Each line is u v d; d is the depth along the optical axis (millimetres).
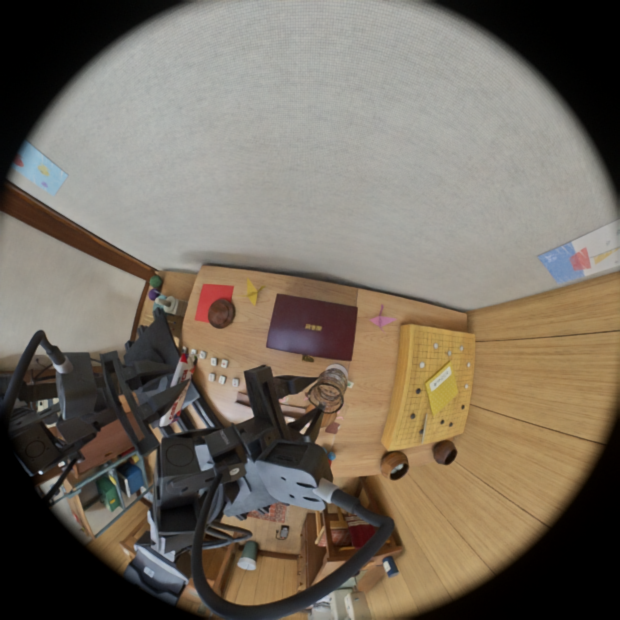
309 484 52
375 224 243
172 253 474
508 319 302
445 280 350
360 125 91
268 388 147
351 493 820
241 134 109
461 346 410
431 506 244
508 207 89
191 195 204
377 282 486
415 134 80
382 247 303
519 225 96
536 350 172
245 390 425
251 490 284
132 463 540
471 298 396
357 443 388
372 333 485
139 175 127
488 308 405
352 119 86
